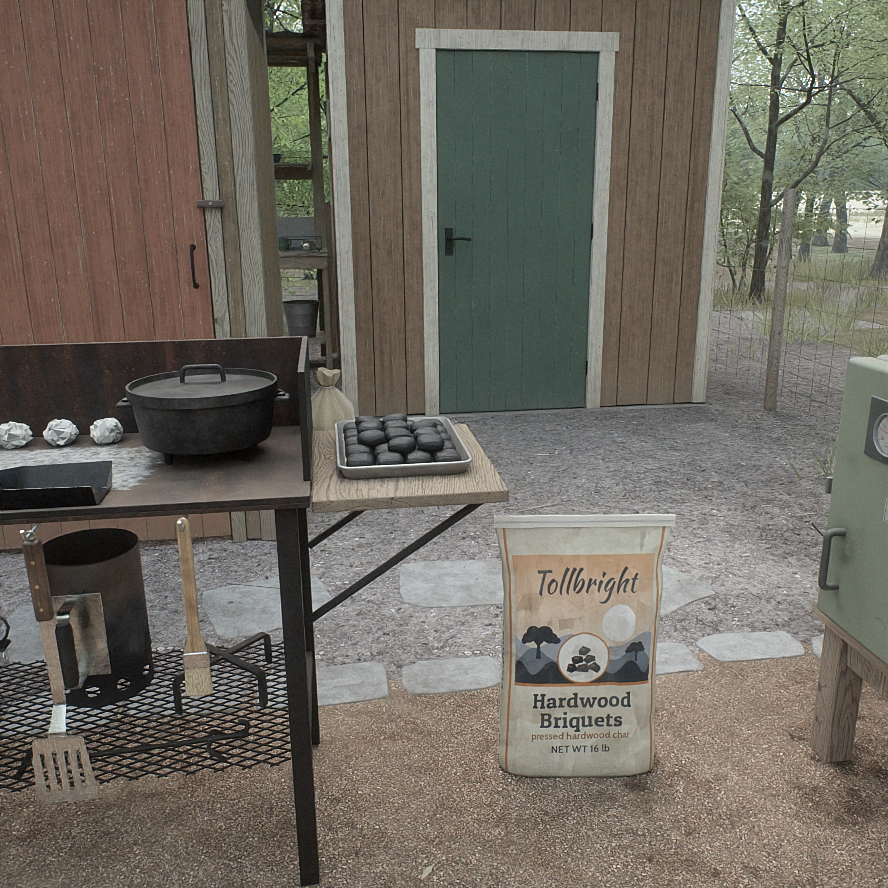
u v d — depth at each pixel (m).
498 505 3.469
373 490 1.394
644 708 1.789
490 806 1.739
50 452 1.594
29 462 1.533
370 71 4.394
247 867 1.585
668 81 4.626
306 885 1.542
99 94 2.639
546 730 1.793
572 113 4.600
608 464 3.997
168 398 1.400
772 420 4.768
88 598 1.543
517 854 1.610
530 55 4.487
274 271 3.544
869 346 6.622
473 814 1.717
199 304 2.857
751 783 1.801
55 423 1.634
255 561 2.946
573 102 4.585
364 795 1.775
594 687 1.769
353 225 4.594
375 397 4.891
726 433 4.511
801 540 3.085
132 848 1.634
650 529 1.729
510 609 1.736
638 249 4.859
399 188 4.575
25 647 2.375
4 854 1.622
